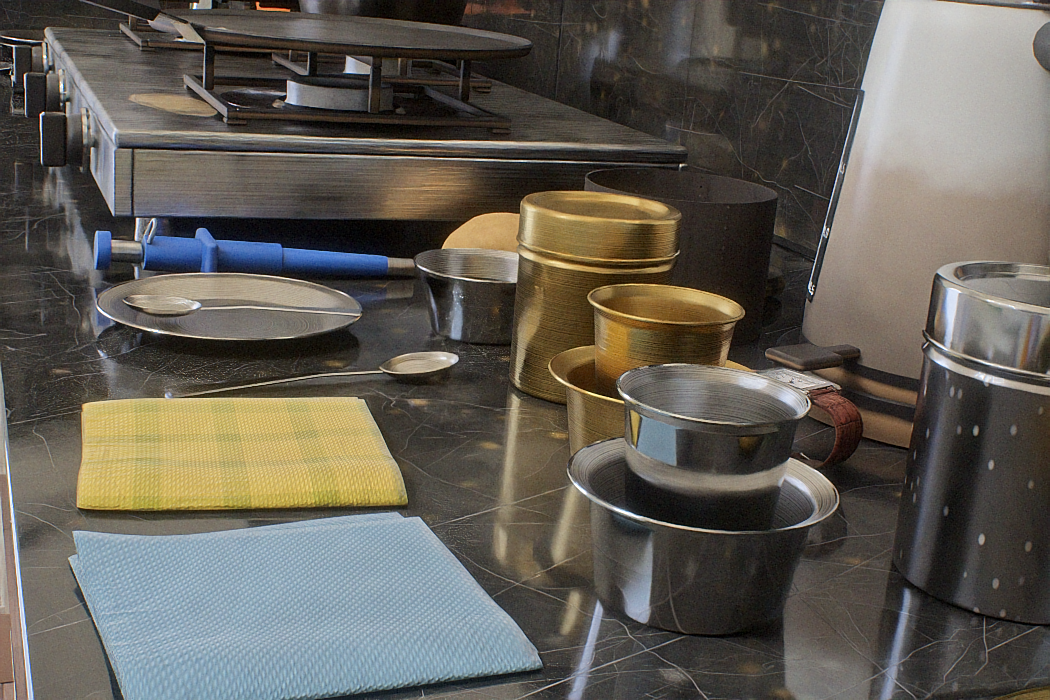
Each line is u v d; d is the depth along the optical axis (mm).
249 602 479
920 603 534
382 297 906
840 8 1088
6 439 619
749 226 844
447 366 742
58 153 1024
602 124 1141
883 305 710
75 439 624
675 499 489
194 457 599
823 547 577
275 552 518
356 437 632
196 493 564
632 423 496
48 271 900
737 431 476
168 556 508
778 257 1131
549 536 565
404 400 713
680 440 481
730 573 482
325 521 551
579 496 609
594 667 466
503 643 465
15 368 711
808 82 1131
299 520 560
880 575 555
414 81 1272
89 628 463
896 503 632
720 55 1260
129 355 747
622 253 701
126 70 1231
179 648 439
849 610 523
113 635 451
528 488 613
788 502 531
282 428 640
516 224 919
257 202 952
